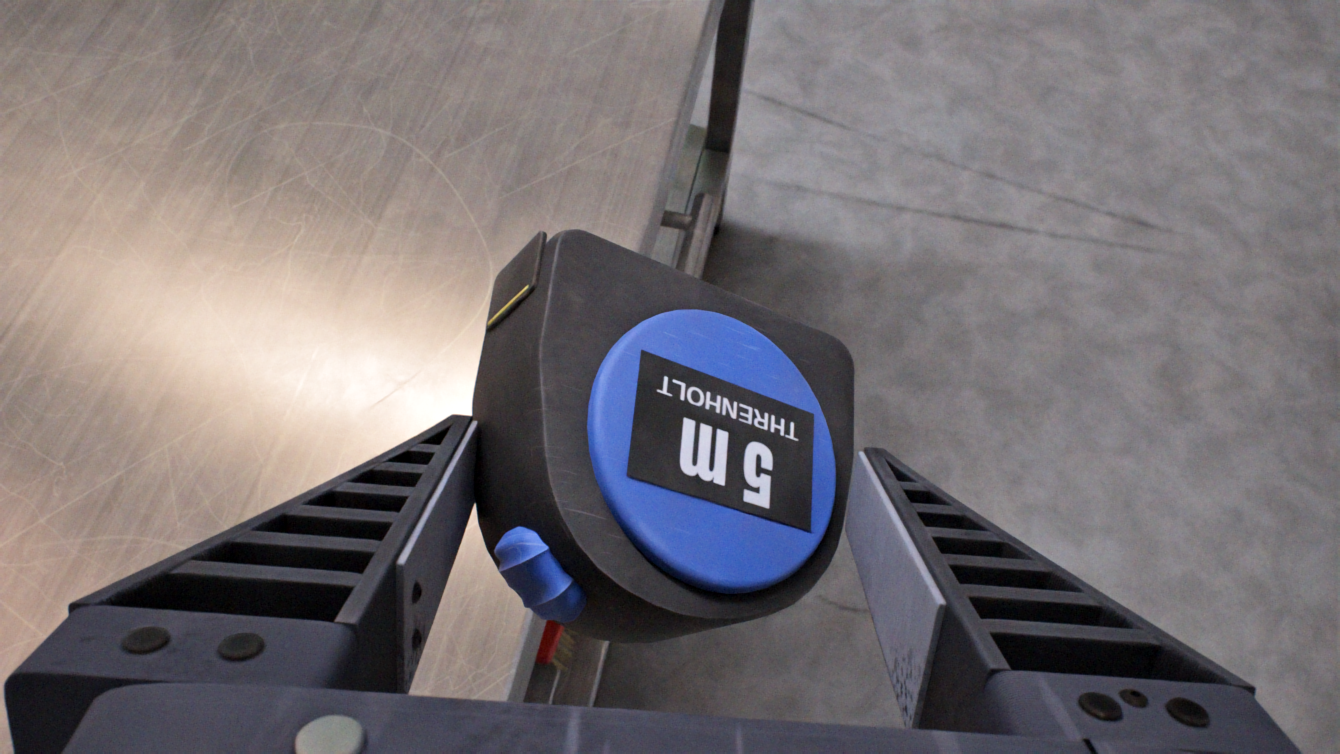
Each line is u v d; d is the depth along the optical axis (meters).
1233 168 1.669
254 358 0.386
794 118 1.679
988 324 1.492
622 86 0.465
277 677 0.101
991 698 0.113
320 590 0.120
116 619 0.108
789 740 0.090
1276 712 1.230
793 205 1.587
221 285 0.401
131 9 0.475
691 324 0.180
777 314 0.199
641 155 0.445
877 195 1.605
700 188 1.338
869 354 1.457
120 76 0.454
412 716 0.088
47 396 0.373
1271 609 1.295
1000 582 0.142
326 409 0.376
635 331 0.173
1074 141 1.683
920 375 1.443
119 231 0.412
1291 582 1.314
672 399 0.172
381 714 0.088
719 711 1.199
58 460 0.361
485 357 0.187
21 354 0.382
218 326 0.392
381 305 0.400
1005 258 1.555
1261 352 1.491
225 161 0.432
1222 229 1.604
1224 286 1.548
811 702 1.210
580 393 0.166
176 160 0.431
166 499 0.356
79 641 0.104
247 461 0.364
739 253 1.536
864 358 1.453
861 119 1.685
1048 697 0.110
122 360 0.382
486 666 0.332
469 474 0.176
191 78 0.455
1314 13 1.871
